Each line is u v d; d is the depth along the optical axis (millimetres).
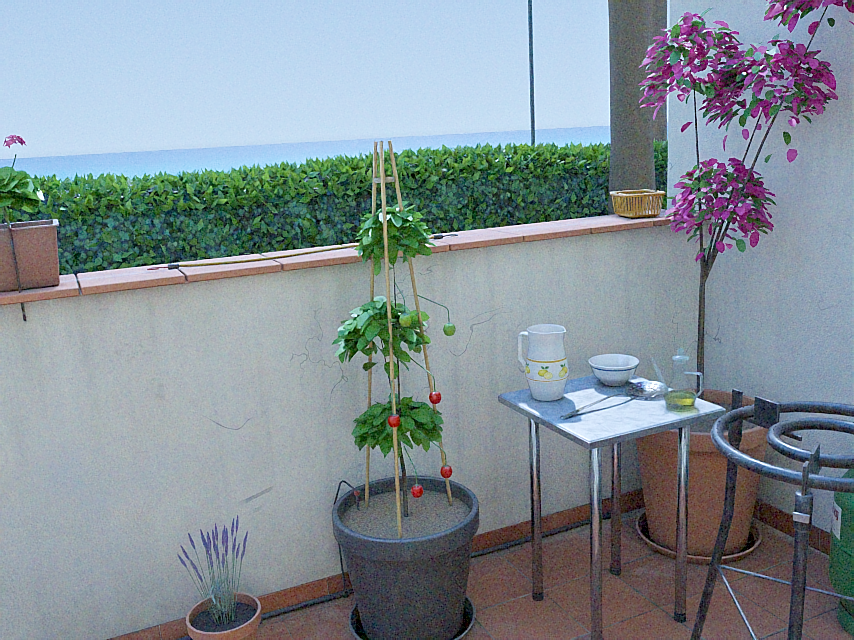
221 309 2130
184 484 2174
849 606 2096
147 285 2016
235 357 2170
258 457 2249
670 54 2308
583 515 2775
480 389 2517
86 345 2005
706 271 2462
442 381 2454
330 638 2229
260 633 2270
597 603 2069
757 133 2534
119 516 2116
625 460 2823
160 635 2223
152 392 2094
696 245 2781
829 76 2120
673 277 2764
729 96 2317
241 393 2195
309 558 2373
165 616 2219
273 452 2265
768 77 2336
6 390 1947
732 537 2506
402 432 2101
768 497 2708
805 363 2494
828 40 2266
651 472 2538
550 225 2661
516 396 2229
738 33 2393
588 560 2556
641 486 2878
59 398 2001
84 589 2112
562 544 2663
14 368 1946
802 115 2177
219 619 2099
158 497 2151
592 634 2097
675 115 2846
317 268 2221
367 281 2291
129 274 2105
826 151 2322
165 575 2198
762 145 2280
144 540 2156
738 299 2703
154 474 2135
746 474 2437
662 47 2395
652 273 2722
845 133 2259
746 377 2721
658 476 2514
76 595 2107
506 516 2649
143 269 2180
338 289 2258
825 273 2383
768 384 2639
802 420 1579
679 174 2870
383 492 2369
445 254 2380
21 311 1929
